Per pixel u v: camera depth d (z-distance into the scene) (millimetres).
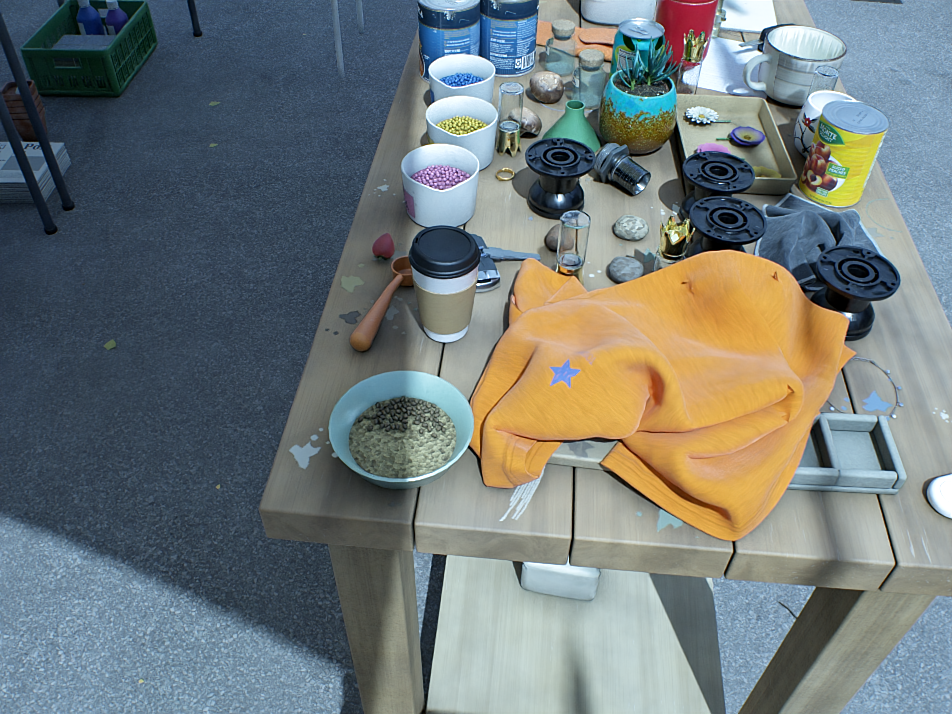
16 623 1460
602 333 741
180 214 2314
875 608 794
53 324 1999
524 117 1070
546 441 722
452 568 1351
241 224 2283
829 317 809
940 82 2928
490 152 1034
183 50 3017
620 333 726
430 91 1111
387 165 1049
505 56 1193
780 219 945
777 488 684
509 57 1194
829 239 904
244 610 1488
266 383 1873
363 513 688
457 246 767
